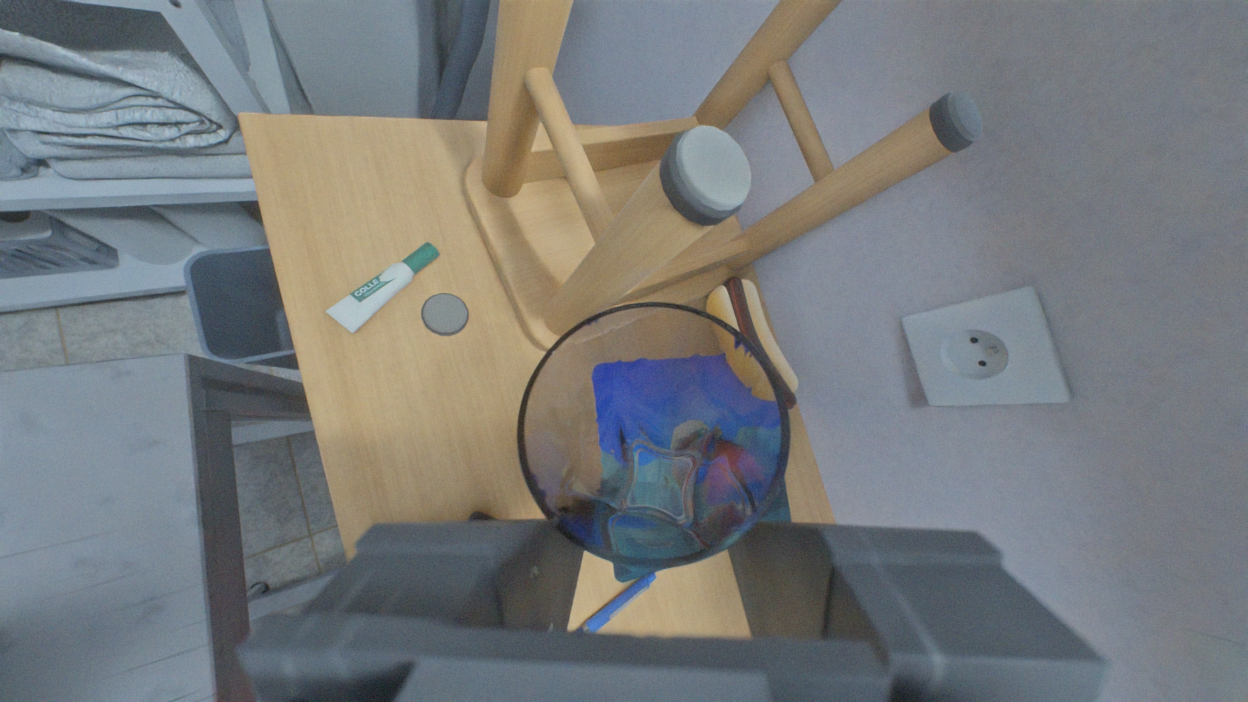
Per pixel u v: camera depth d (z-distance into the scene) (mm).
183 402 253
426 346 296
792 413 442
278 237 270
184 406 252
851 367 382
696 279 393
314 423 260
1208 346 202
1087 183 225
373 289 274
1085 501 257
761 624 100
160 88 444
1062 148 230
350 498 261
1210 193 192
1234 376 198
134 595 229
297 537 921
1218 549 215
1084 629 273
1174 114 195
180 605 236
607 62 632
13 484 218
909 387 338
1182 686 239
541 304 320
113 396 240
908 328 318
